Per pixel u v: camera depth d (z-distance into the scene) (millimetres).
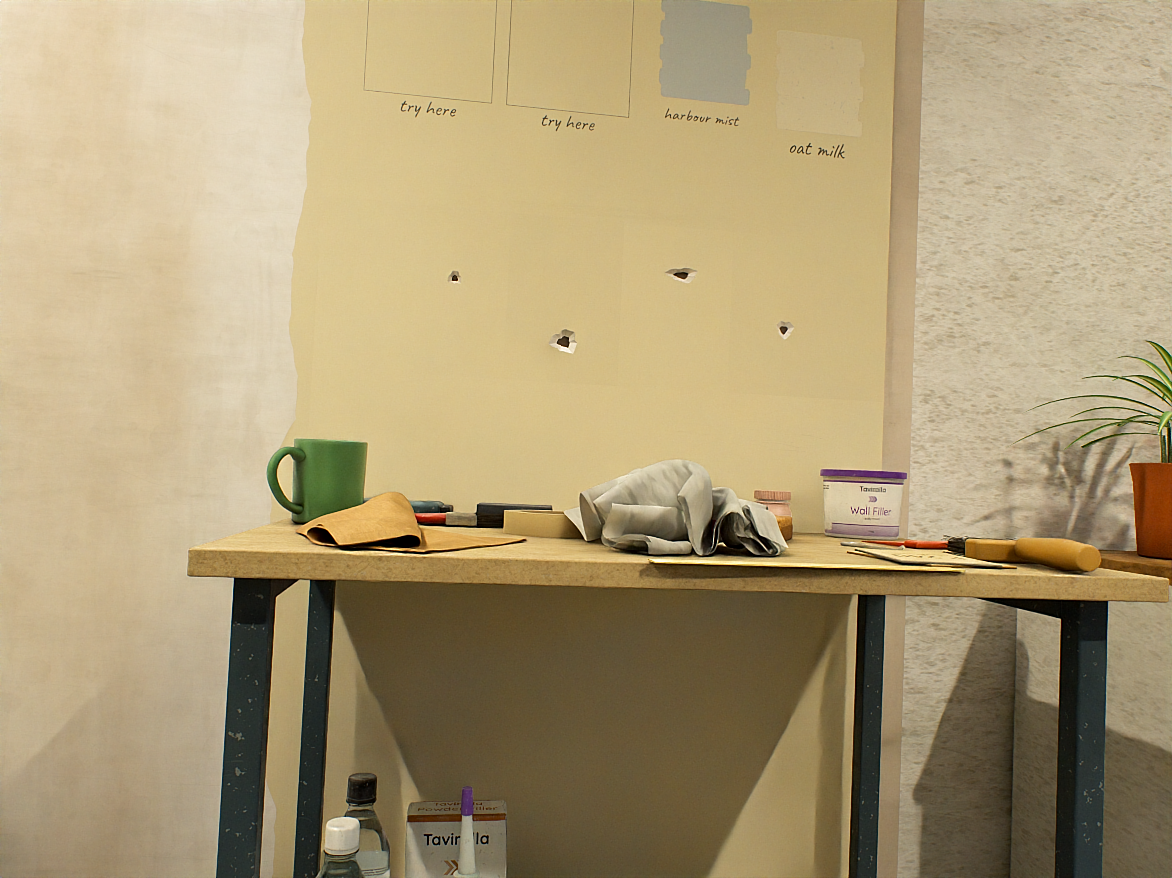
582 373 1348
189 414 1265
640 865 1338
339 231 1303
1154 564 1165
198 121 1279
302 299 1292
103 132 1260
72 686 1232
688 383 1372
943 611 1429
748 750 1367
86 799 1230
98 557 1242
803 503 1392
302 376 1289
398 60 1323
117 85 1265
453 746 1304
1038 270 1472
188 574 716
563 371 1344
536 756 1321
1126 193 1499
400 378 1309
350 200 1307
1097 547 1471
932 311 1442
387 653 1294
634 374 1360
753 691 1371
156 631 1250
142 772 1242
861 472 1248
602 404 1351
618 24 1373
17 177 1242
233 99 1287
